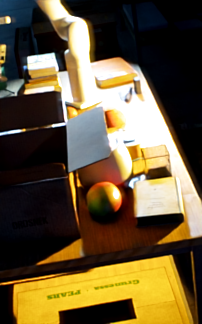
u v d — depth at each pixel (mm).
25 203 1840
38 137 2138
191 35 5253
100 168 2022
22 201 1836
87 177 2046
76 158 1861
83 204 2063
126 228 1914
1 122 2138
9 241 1885
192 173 3694
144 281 2392
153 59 5427
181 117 4363
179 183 2043
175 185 2022
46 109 2146
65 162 2179
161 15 5599
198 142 4007
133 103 2710
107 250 1830
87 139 1932
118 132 2486
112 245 1848
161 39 5253
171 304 2260
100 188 1959
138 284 2382
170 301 2274
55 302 2353
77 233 1889
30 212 1853
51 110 2143
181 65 5219
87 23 4367
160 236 1855
